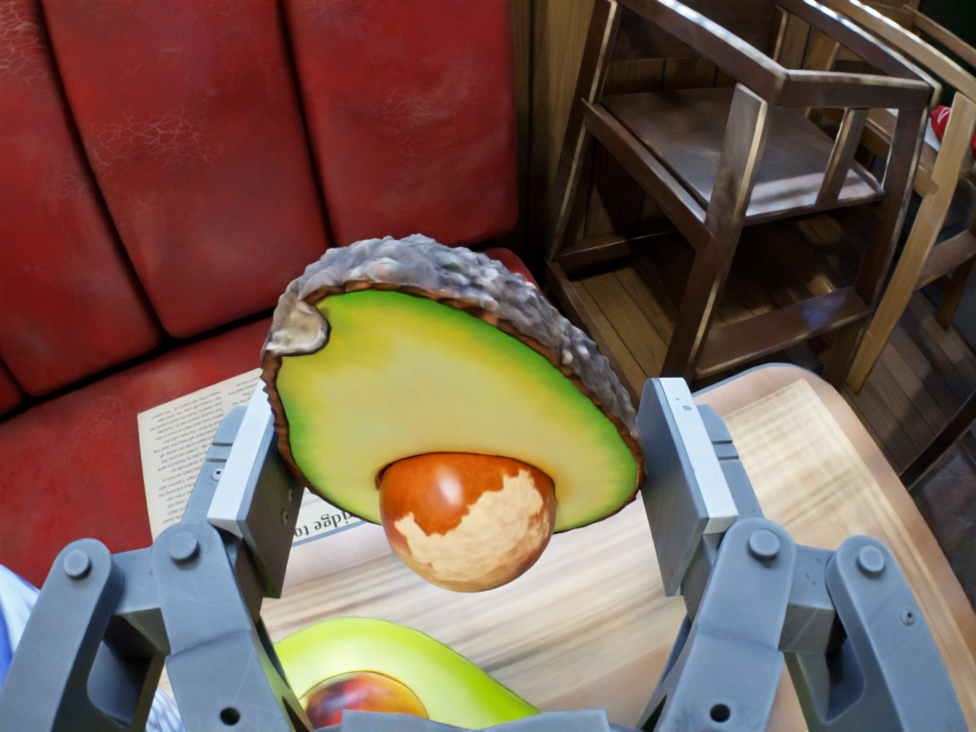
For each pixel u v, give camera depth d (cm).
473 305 6.2
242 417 10.7
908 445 105.4
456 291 6.2
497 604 19.6
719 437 10.4
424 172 61.9
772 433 23.3
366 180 59.9
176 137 47.6
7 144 38.3
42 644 5.8
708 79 105.1
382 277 5.9
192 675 5.5
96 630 6.5
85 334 56.7
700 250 70.3
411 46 51.1
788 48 104.1
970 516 76.7
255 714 5.3
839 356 101.0
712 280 69.4
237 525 8.3
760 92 51.9
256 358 64.5
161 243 54.3
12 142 38.5
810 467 22.2
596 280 134.4
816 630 7.7
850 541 7.7
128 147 45.8
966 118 67.0
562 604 19.5
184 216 53.6
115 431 58.4
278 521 9.9
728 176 61.3
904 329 125.4
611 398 8.5
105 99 41.3
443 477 9.6
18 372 55.0
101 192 48.4
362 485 11.2
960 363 118.5
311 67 49.1
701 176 73.1
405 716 6.1
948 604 17.6
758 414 23.9
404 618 19.3
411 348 6.9
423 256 6.3
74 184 45.5
